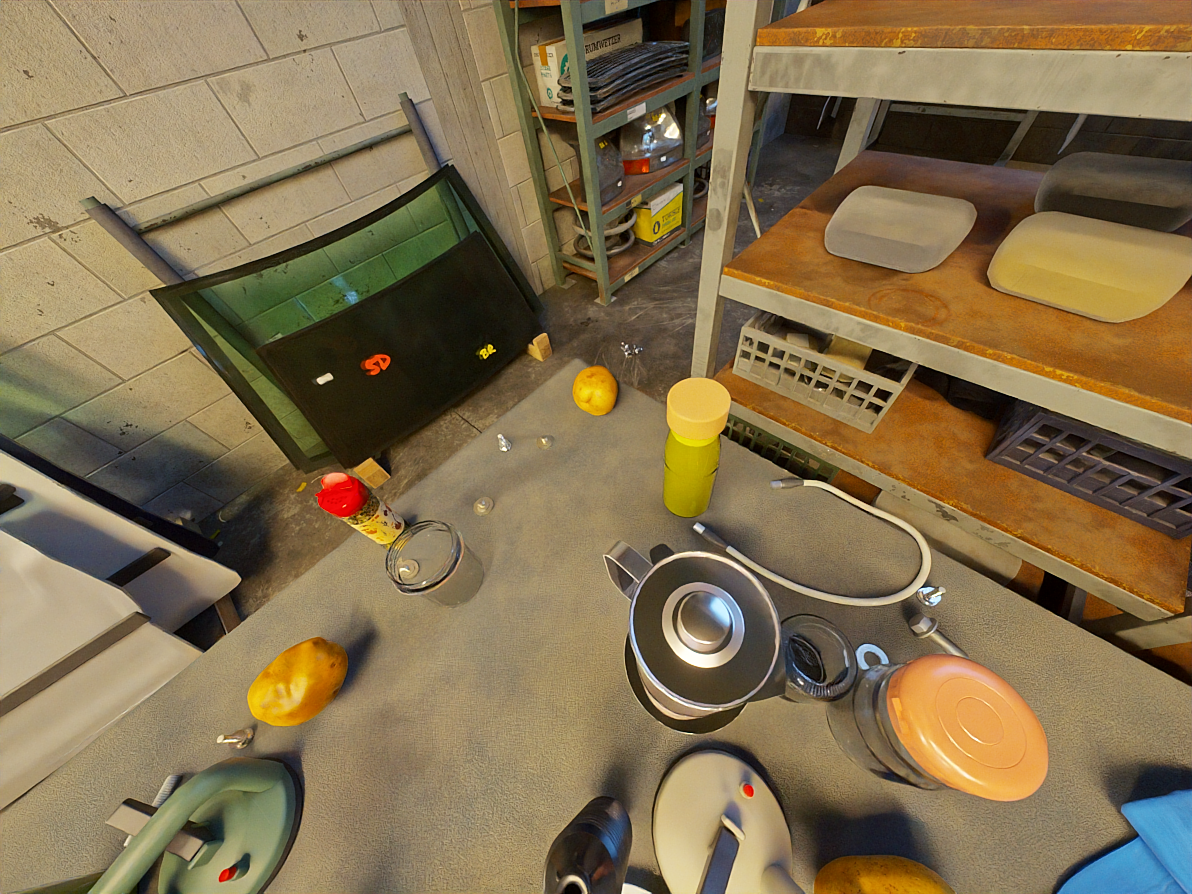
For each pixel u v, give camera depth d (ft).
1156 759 1.085
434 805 1.196
